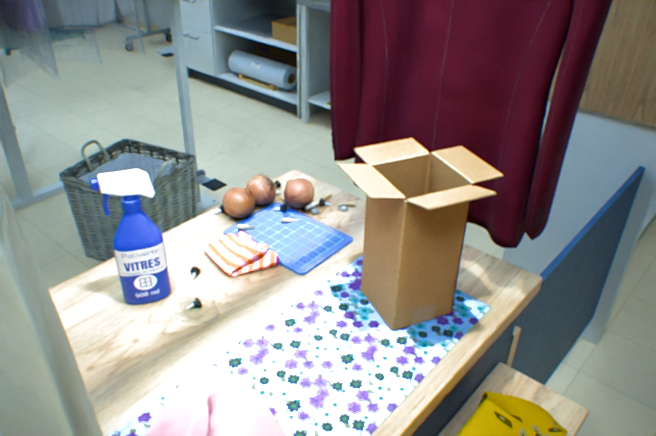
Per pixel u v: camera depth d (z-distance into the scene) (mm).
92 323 1048
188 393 911
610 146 1981
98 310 1077
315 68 4159
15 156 2992
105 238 2631
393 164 1011
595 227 1651
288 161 3643
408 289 1000
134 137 3905
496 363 1280
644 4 1724
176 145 3811
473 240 2933
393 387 933
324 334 1033
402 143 1060
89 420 301
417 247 957
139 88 4701
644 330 2396
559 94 872
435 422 1085
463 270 1200
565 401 1194
